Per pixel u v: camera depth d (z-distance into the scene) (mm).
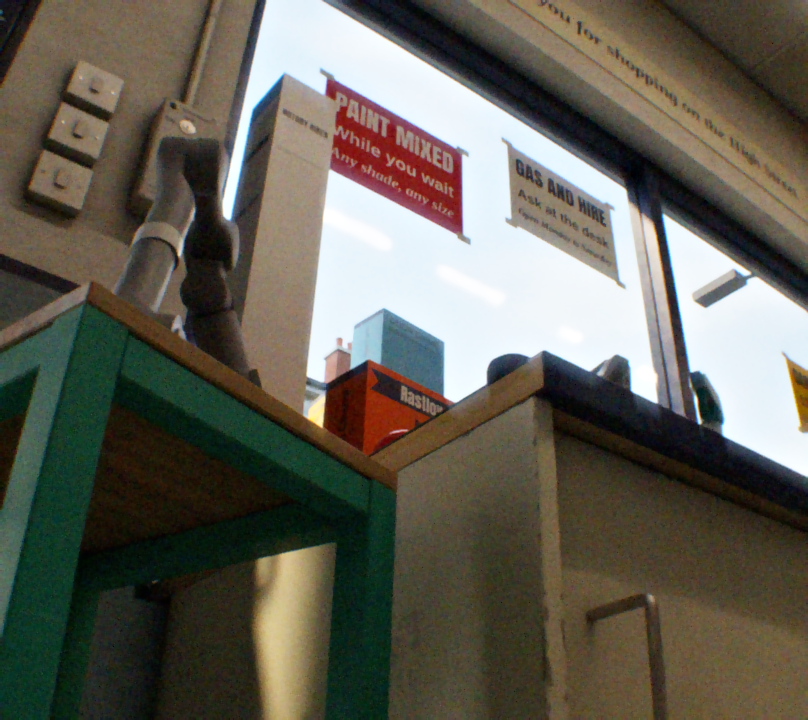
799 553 873
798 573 855
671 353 2443
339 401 1165
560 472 694
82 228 1317
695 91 3161
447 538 700
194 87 1562
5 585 392
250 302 1374
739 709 706
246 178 1602
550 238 2356
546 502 630
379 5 2335
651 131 2764
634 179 2839
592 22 2840
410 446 793
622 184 2977
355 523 645
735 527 817
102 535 786
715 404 1220
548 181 2481
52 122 1364
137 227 1382
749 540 823
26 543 400
